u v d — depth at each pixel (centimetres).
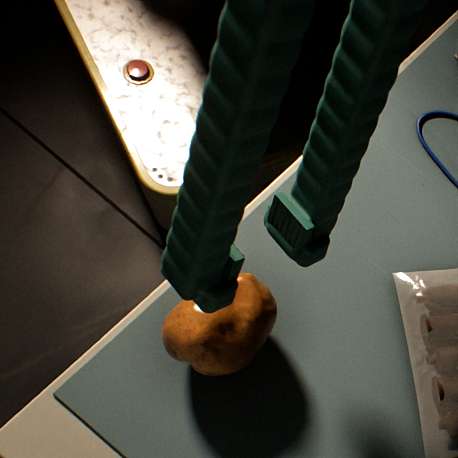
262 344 57.9
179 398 59.4
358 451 61.0
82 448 57.2
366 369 63.2
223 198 40.0
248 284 56.7
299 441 60.3
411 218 68.4
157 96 120.3
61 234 138.5
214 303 47.4
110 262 138.7
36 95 145.7
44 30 150.1
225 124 36.5
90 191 142.0
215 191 39.6
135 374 59.3
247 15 32.3
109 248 139.4
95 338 134.0
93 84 130.8
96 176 143.1
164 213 124.2
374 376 63.1
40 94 145.9
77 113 146.2
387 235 67.4
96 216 140.8
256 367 61.4
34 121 144.0
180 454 58.2
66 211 140.0
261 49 32.8
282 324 62.9
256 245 64.6
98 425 57.6
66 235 138.6
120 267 138.8
